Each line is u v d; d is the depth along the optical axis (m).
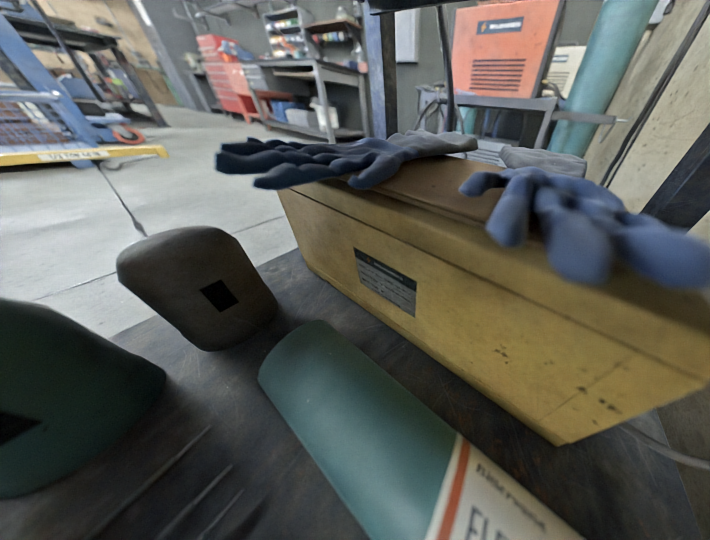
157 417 0.194
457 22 0.927
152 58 4.784
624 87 1.228
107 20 4.199
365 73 2.371
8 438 0.134
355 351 0.210
